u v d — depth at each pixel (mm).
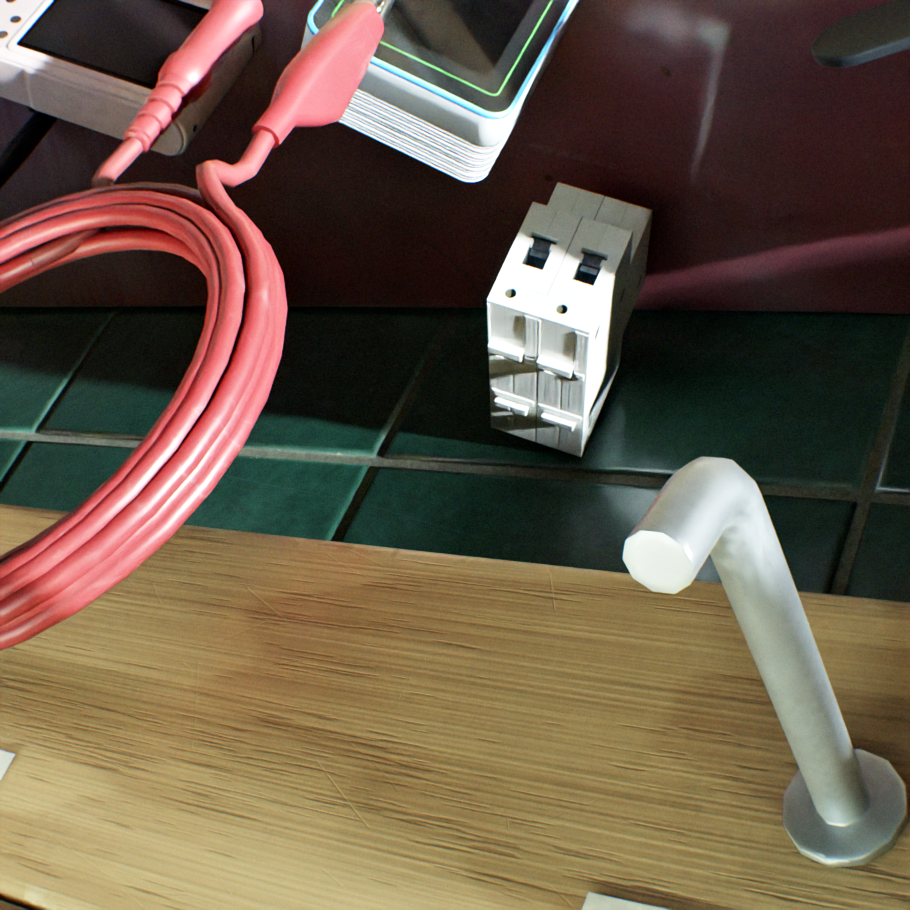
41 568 211
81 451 700
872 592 484
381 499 601
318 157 615
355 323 682
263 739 206
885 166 503
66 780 215
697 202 552
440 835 185
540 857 177
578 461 573
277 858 192
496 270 627
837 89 486
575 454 573
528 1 461
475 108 435
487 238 613
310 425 647
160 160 656
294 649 214
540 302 505
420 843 185
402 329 666
